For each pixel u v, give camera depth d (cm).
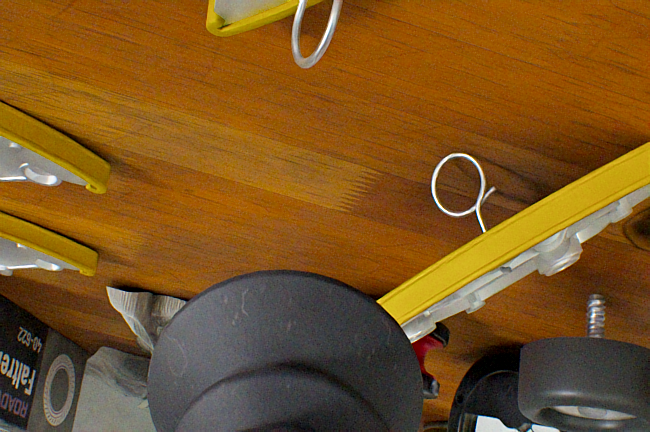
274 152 32.3
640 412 35.5
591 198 26.8
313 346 7.7
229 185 35.6
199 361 7.9
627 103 25.6
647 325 41.7
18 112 32.5
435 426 68.2
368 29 24.6
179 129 31.9
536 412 38.3
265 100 29.0
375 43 25.1
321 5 24.0
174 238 42.1
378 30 24.5
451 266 27.9
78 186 38.3
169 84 29.2
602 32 23.0
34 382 60.5
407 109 28.0
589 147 28.2
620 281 37.5
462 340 48.8
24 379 59.3
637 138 27.2
